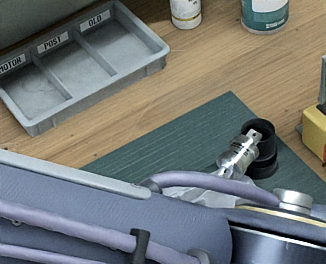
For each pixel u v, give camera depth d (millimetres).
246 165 869
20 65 1102
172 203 344
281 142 947
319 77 1000
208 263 323
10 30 1136
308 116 901
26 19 1136
